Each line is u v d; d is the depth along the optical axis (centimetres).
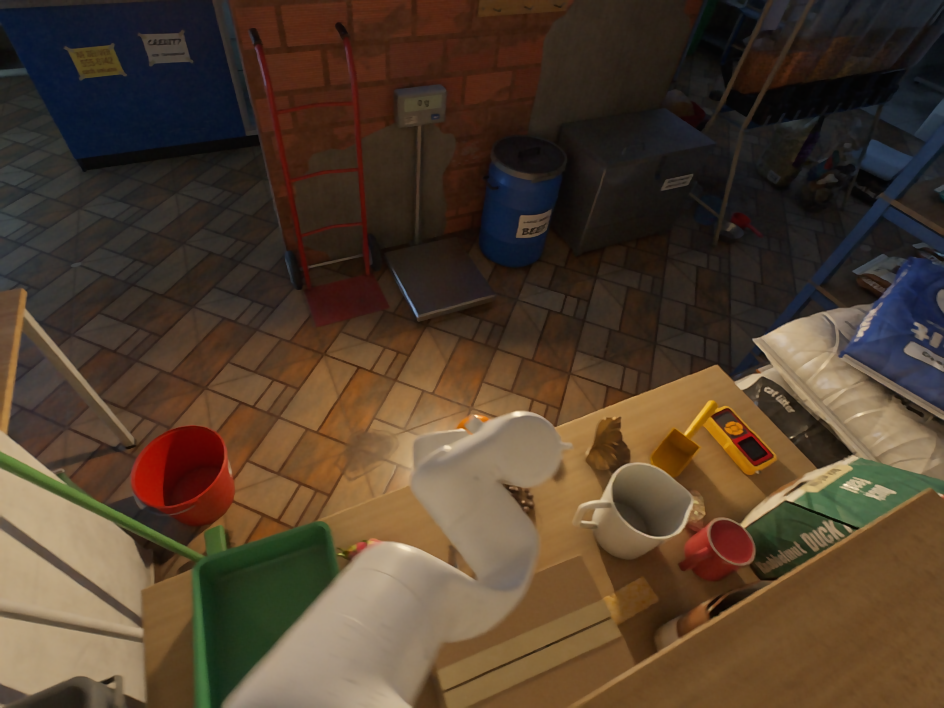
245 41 178.5
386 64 205.2
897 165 332.3
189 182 304.8
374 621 29.4
